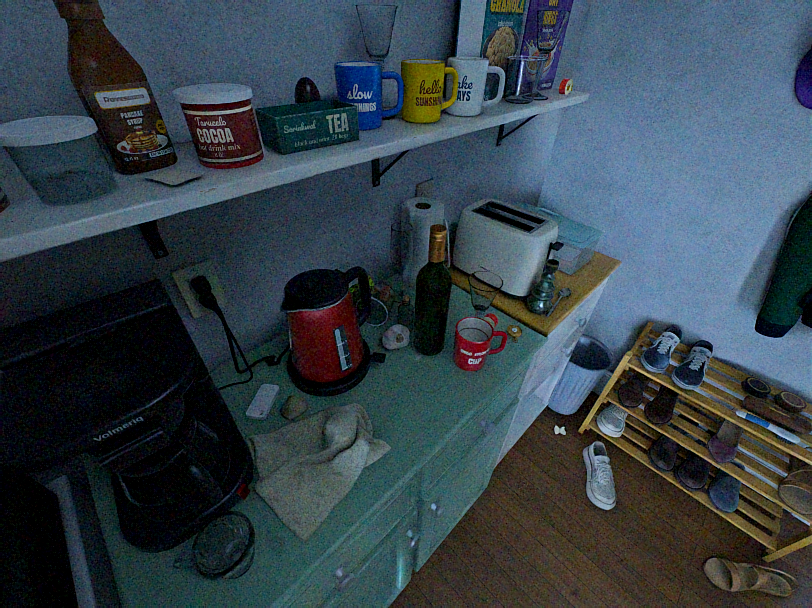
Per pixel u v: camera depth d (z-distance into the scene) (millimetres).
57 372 405
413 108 651
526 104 833
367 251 960
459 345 740
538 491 1420
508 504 1381
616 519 1345
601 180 1363
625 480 1460
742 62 975
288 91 625
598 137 1307
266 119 502
